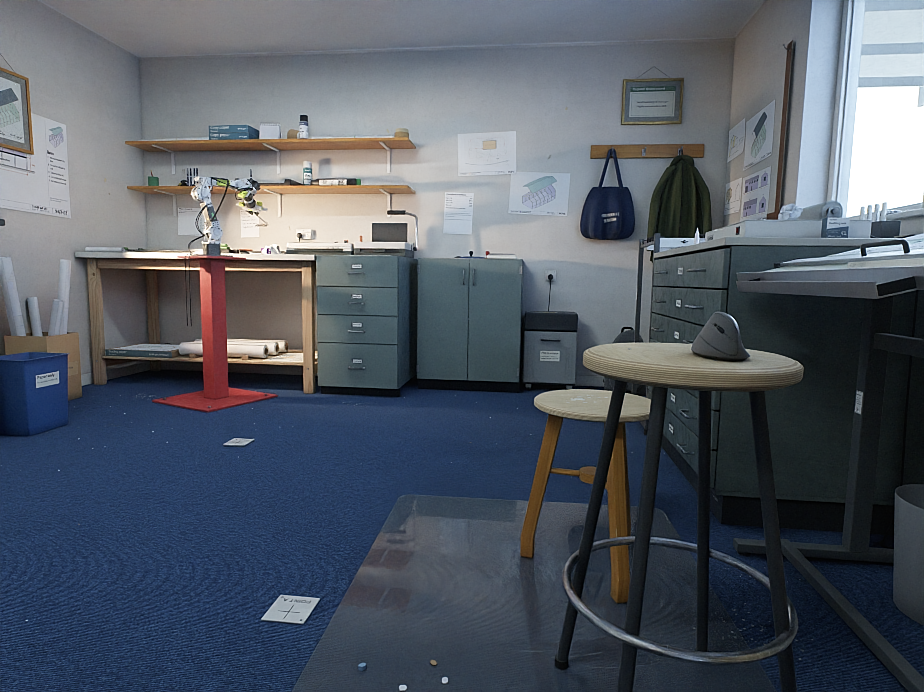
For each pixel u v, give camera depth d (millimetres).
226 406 3228
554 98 3932
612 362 834
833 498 1719
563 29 3676
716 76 3791
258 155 4233
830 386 1686
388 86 4062
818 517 1746
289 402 3410
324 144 3996
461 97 4008
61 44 3573
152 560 1501
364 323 3535
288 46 4021
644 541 822
